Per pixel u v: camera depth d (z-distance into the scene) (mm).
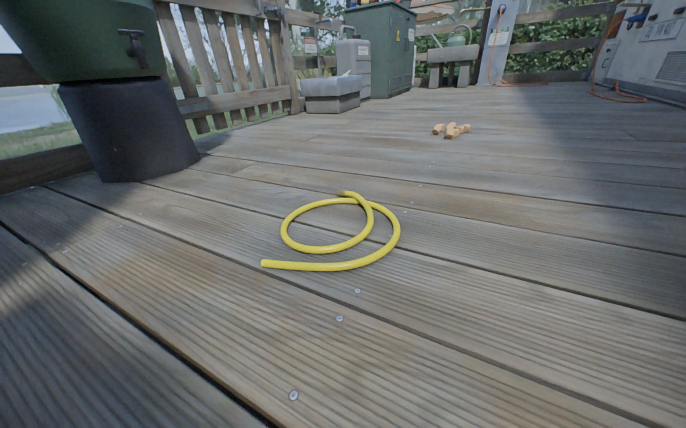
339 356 278
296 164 868
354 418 227
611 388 235
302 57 1879
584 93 1864
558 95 1864
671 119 1059
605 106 1391
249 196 664
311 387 252
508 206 532
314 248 430
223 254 455
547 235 438
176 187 756
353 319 317
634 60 1777
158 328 325
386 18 2091
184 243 492
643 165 669
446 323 304
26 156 812
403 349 280
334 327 309
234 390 257
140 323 342
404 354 275
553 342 275
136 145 792
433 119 1398
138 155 802
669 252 385
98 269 439
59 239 538
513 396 234
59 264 469
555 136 955
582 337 278
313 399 243
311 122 1565
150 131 803
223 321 328
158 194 718
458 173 704
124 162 791
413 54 2810
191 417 237
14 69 761
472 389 241
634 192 547
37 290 403
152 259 453
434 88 2987
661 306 305
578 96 1762
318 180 730
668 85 1384
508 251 409
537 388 238
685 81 1268
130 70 723
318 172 788
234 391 259
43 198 752
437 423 220
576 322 294
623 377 242
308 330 308
